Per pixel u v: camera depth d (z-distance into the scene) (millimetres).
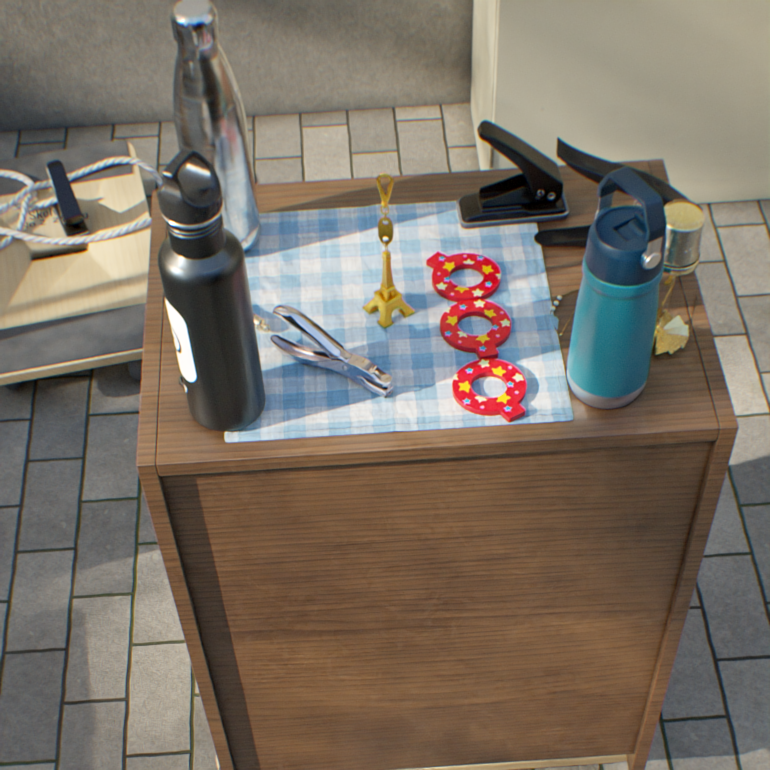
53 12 2673
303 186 1475
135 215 2537
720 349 2457
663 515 1375
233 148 1299
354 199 1460
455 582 1450
